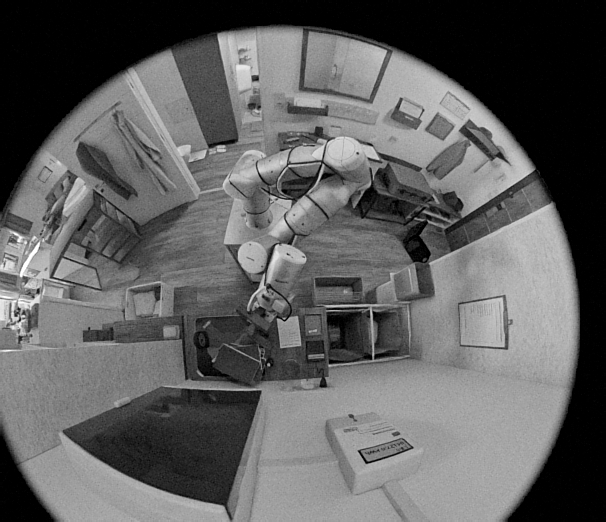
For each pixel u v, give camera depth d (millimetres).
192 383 850
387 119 671
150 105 388
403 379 690
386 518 113
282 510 166
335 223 1821
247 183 487
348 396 609
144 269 1802
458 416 281
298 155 352
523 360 231
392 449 204
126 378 459
